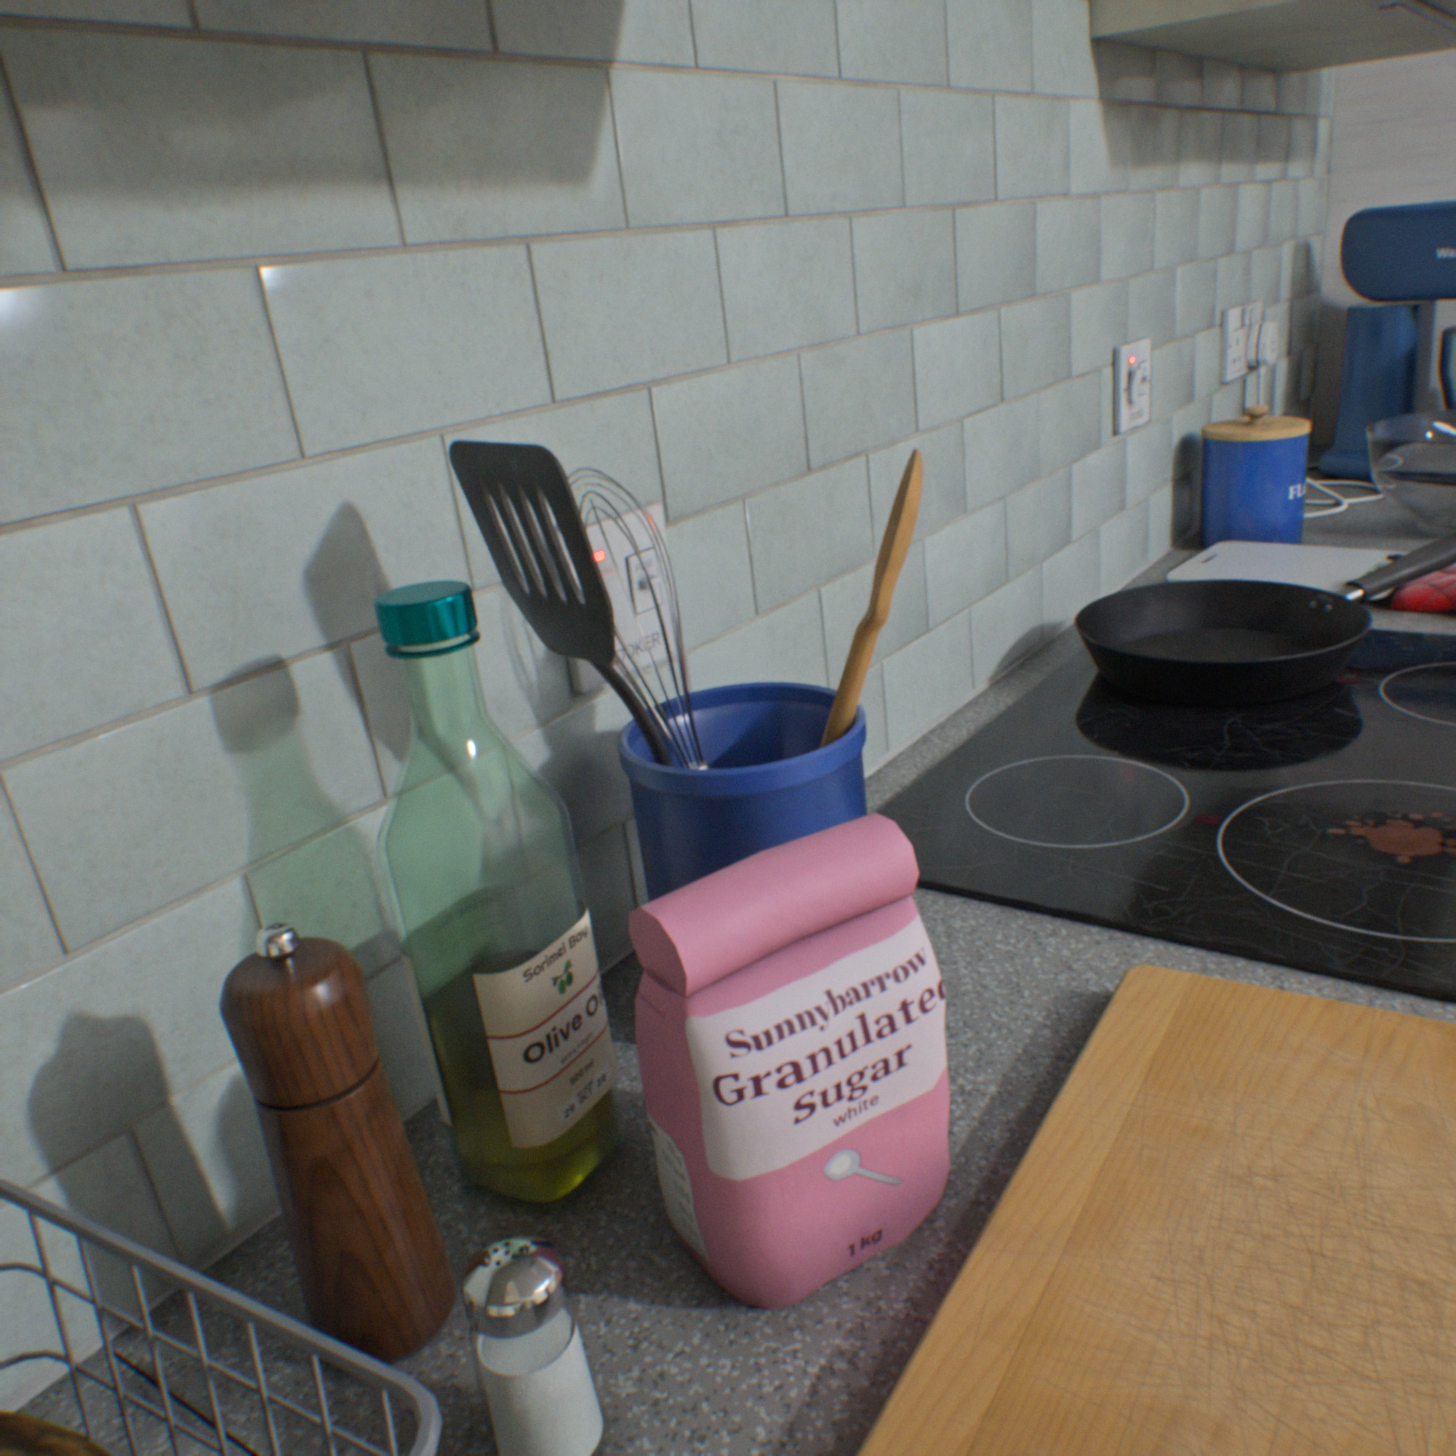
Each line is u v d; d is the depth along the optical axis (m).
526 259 0.610
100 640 0.466
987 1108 0.586
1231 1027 0.590
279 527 0.520
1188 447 1.502
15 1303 0.475
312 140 0.508
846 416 0.867
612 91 0.641
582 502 0.606
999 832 0.835
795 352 0.809
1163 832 0.813
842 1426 0.437
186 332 0.476
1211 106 1.398
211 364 0.486
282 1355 0.490
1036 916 0.742
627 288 0.670
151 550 0.477
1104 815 0.844
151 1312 0.517
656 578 0.699
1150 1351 0.427
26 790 0.452
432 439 0.578
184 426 0.481
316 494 0.532
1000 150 0.998
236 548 0.506
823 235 0.813
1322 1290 0.444
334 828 0.566
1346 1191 0.487
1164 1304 0.445
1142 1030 0.594
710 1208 0.472
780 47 0.749
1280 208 1.683
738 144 0.730
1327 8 1.068
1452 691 0.988
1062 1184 0.505
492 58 0.578
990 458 1.062
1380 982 0.643
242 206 0.487
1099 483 1.279
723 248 0.732
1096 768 0.916
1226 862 0.768
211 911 0.519
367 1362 0.343
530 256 0.613
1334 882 0.735
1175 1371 0.419
